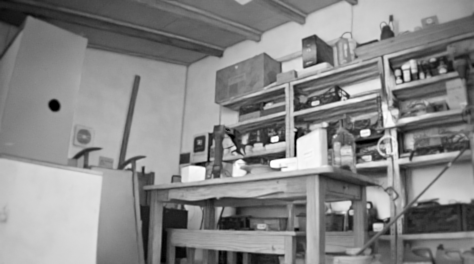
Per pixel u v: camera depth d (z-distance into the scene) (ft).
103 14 12.109
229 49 16.903
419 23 10.900
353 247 7.973
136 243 8.175
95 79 14.678
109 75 15.231
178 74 18.317
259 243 8.081
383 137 9.596
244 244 8.361
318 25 13.681
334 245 8.301
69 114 6.311
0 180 5.216
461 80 8.560
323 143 7.046
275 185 6.983
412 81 9.776
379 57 10.254
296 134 12.531
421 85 9.588
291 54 13.820
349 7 12.877
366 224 7.667
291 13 13.386
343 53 11.228
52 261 5.634
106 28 12.441
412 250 8.282
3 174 5.269
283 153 12.760
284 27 14.857
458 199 9.097
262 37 15.601
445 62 9.117
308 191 6.410
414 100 9.733
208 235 9.208
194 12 12.723
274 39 15.091
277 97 13.606
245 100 14.102
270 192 7.027
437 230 8.450
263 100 14.039
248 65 13.862
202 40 15.829
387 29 10.684
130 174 8.975
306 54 12.065
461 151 8.032
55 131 6.057
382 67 10.127
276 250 7.734
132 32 13.301
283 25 14.920
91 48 14.711
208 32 15.021
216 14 13.395
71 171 6.208
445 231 8.081
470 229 7.723
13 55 6.266
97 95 14.652
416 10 11.047
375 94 10.120
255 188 7.298
